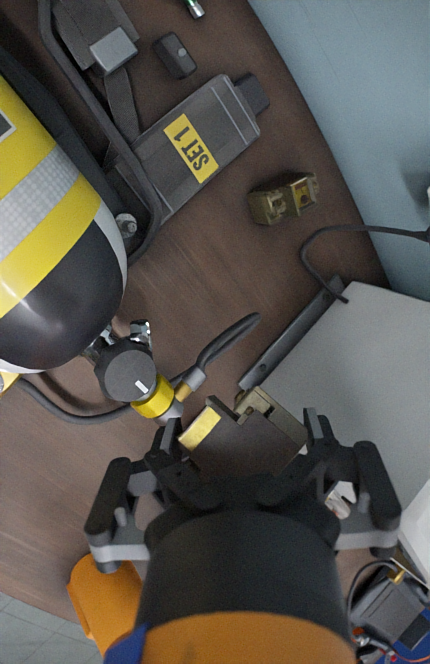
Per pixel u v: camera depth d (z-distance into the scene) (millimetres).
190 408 590
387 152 507
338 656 105
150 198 438
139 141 434
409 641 1252
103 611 492
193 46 448
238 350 601
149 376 347
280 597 116
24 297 260
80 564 566
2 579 520
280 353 633
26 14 355
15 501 501
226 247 546
